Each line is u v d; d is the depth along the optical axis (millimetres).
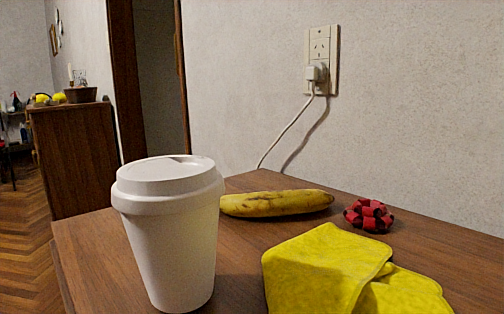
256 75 662
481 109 342
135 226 208
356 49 462
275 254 296
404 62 408
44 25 4156
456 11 338
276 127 645
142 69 1773
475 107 347
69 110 1518
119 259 322
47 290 1282
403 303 220
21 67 4088
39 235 1808
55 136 1499
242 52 684
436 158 400
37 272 1416
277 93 622
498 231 349
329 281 233
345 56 481
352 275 247
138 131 1676
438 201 408
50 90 4423
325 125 541
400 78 418
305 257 304
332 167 548
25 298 1216
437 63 373
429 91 389
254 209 397
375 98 455
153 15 1741
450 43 354
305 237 339
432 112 392
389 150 454
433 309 213
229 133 793
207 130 882
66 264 311
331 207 446
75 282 280
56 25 3170
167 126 1954
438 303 217
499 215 346
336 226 373
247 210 399
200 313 242
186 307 237
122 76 1557
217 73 782
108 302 254
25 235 1803
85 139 1601
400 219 398
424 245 330
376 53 438
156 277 223
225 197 425
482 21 318
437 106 385
